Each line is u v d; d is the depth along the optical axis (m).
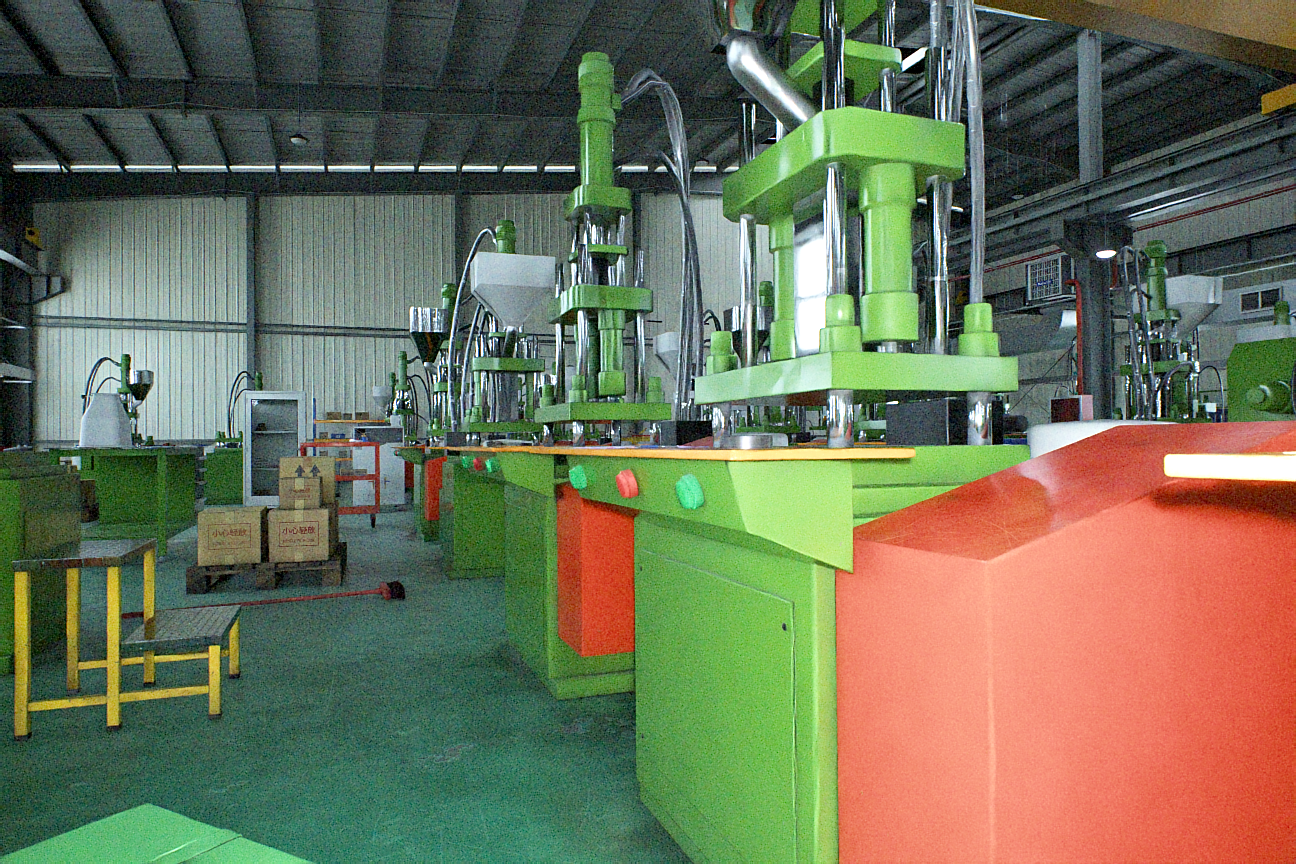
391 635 3.542
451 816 1.809
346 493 14.270
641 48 14.930
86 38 12.537
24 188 17.167
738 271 23.045
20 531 3.042
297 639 3.486
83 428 5.754
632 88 3.193
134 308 17.969
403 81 15.231
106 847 0.746
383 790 1.949
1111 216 13.827
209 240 18.499
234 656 2.905
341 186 19.310
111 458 6.813
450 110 15.340
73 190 17.466
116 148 16.969
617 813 1.815
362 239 19.623
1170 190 12.122
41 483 3.254
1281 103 10.679
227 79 14.388
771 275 23.402
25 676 2.308
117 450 5.780
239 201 18.724
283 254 19.022
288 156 18.451
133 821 0.797
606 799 1.887
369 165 19.635
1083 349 13.895
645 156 21.255
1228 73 16.662
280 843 1.693
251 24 12.647
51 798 1.922
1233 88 16.831
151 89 13.663
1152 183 12.479
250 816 1.818
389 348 19.790
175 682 2.864
